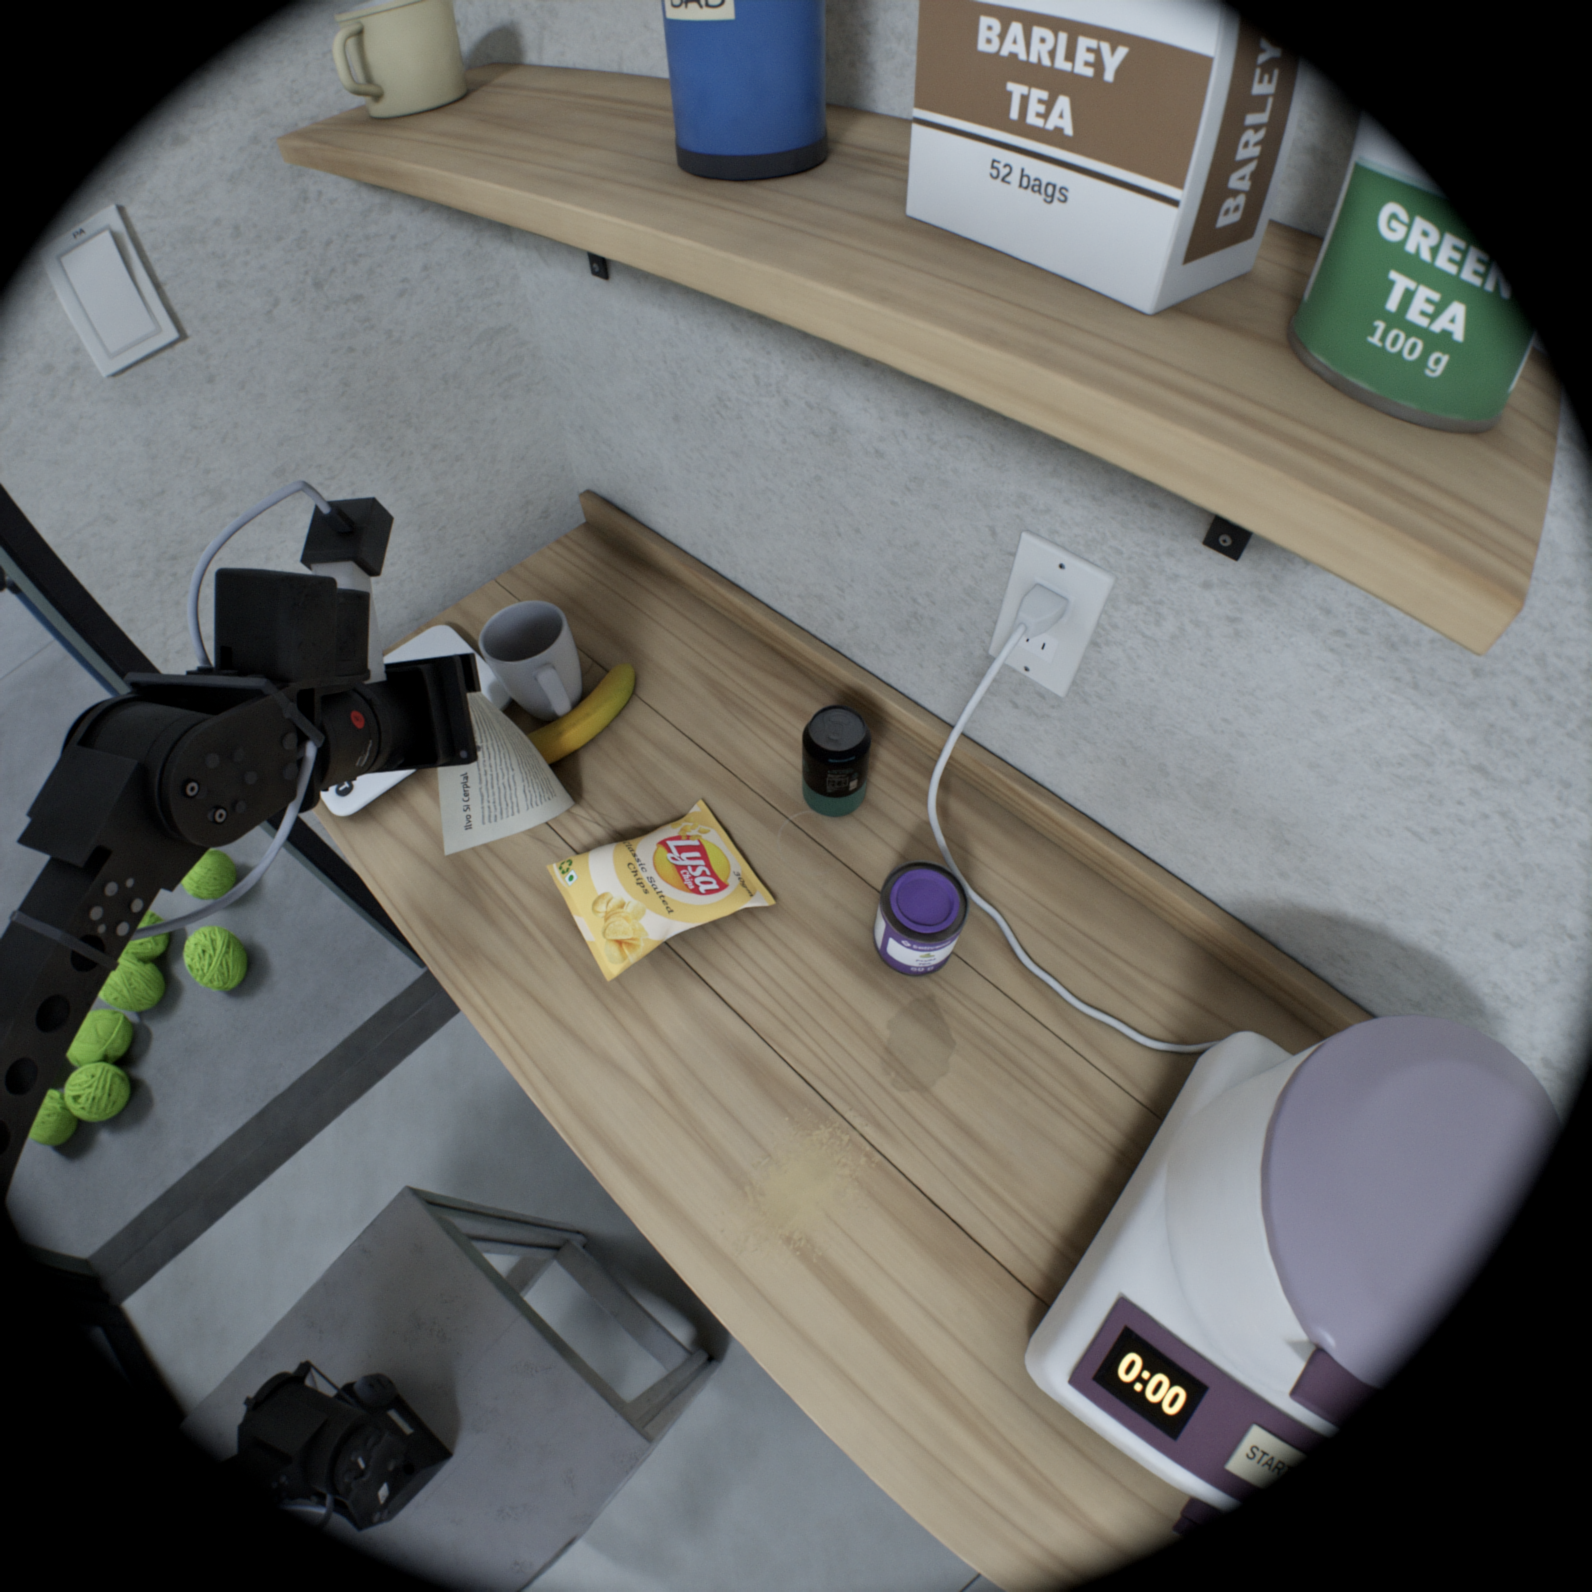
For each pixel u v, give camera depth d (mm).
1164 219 213
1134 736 555
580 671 759
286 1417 448
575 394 827
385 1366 616
